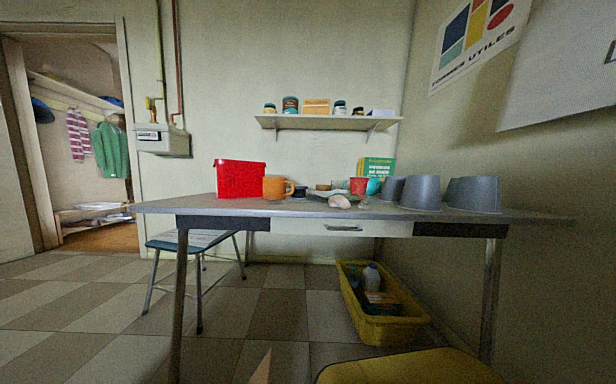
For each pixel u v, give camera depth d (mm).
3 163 896
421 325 467
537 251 355
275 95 870
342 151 910
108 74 1623
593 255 288
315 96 868
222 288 766
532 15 381
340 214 284
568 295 313
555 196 334
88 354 471
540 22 329
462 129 533
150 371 434
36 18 822
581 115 308
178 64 834
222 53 843
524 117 344
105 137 1538
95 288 743
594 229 289
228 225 353
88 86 1476
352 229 305
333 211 287
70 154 1382
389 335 504
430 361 221
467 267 497
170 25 827
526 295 369
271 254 1014
